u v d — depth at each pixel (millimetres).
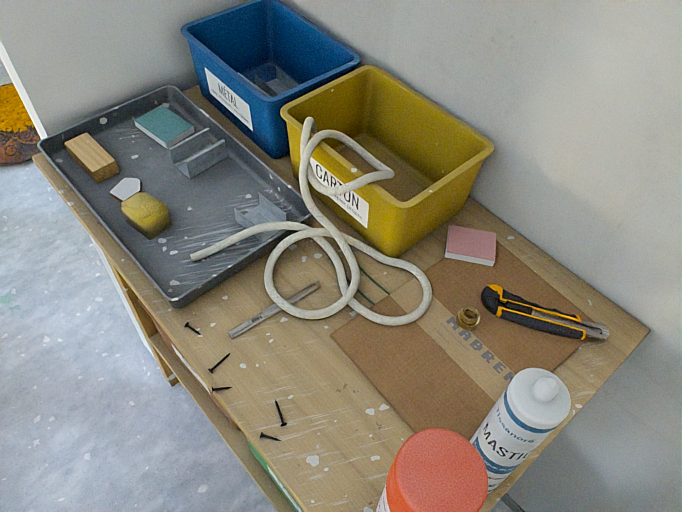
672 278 675
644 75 576
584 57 616
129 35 884
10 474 1364
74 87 876
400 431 637
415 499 369
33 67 814
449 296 750
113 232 757
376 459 616
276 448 619
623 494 976
